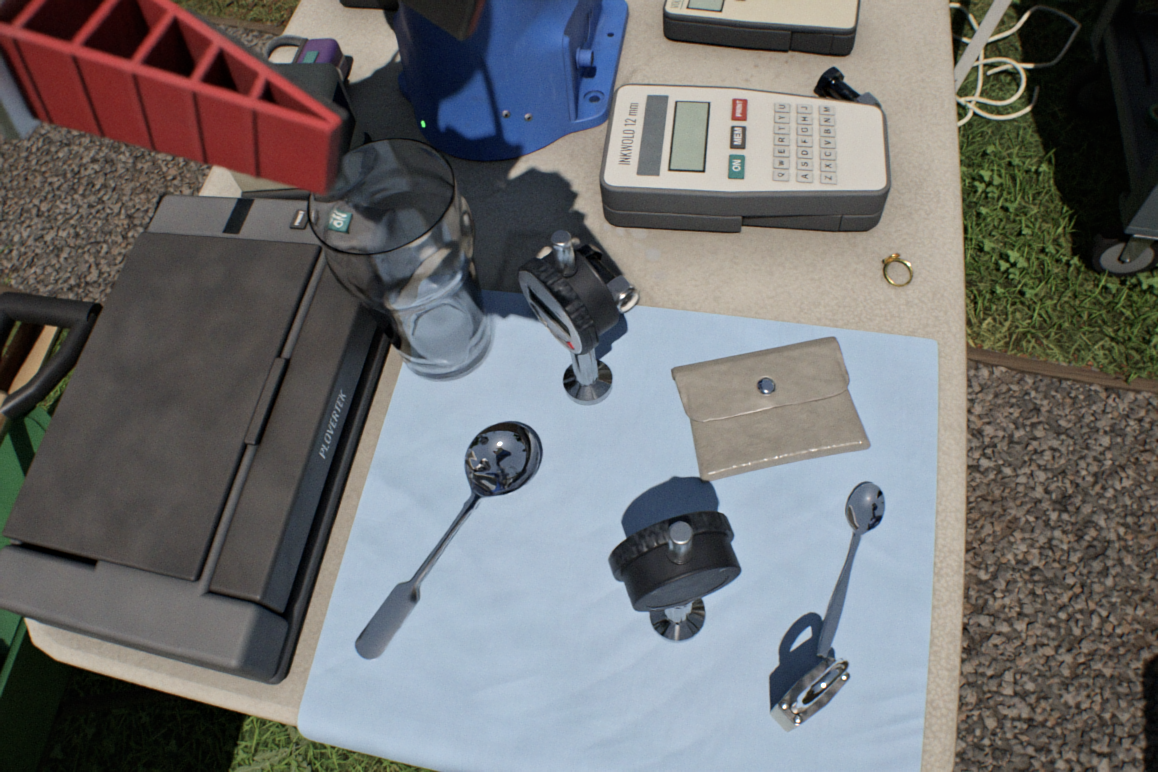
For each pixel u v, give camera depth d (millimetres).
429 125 677
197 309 554
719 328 583
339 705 499
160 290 566
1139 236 1251
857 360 560
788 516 520
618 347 585
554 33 605
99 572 485
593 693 487
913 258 591
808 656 481
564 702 486
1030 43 1658
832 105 602
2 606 485
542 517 538
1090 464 1253
